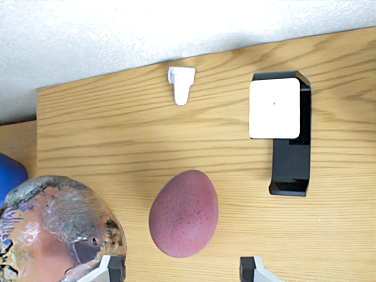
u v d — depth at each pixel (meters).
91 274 0.250
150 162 0.401
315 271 0.319
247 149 0.352
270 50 0.345
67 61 0.378
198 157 0.375
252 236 0.347
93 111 0.440
